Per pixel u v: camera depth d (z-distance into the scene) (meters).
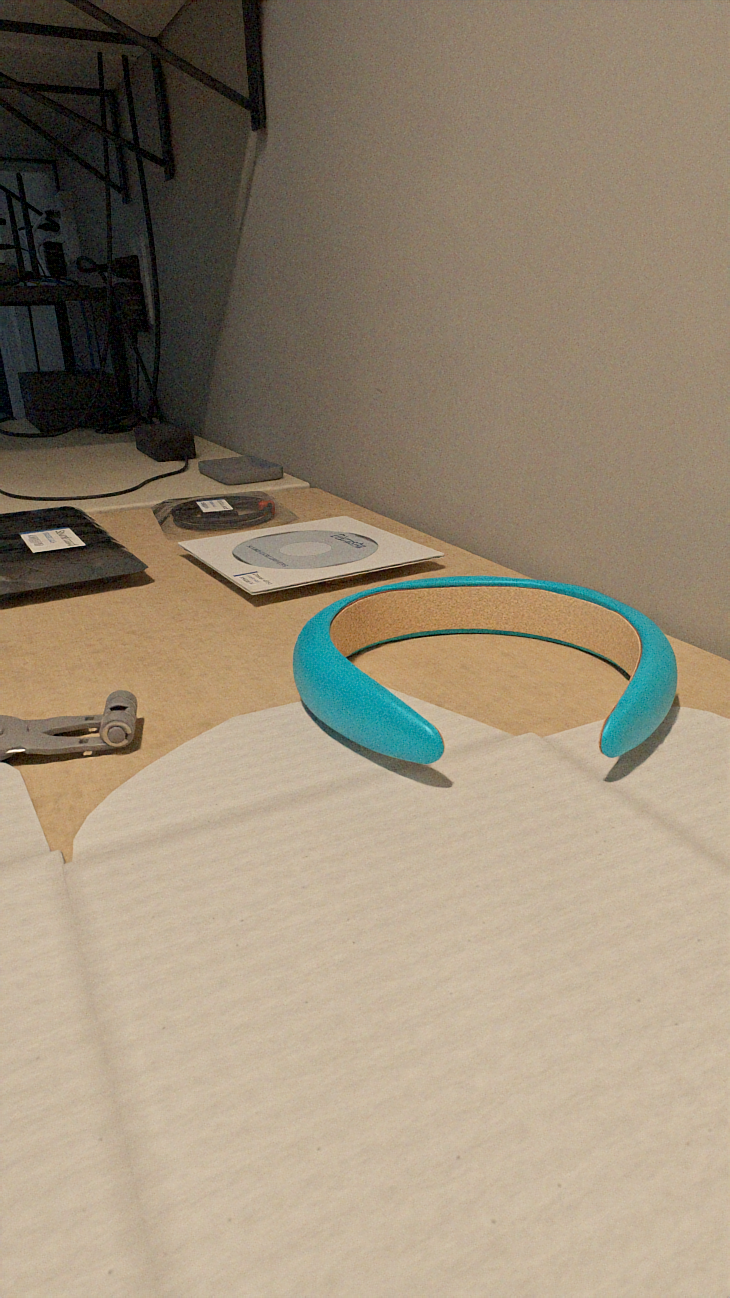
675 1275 0.137
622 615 0.346
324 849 0.243
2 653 0.402
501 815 0.256
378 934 0.209
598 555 0.444
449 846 0.242
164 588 0.490
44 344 2.404
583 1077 0.170
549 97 0.415
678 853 0.236
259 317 0.827
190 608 0.455
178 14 0.869
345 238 0.634
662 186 0.364
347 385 0.678
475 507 0.542
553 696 0.339
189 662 0.384
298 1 0.631
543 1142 0.157
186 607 0.457
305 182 0.677
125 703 0.313
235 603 0.460
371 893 0.224
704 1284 0.135
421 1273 0.138
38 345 2.539
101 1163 0.157
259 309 0.823
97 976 0.200
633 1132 0.159
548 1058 0.174
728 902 0.217
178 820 0.259
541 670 0.363
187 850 0.245
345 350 0.669
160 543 0.586
